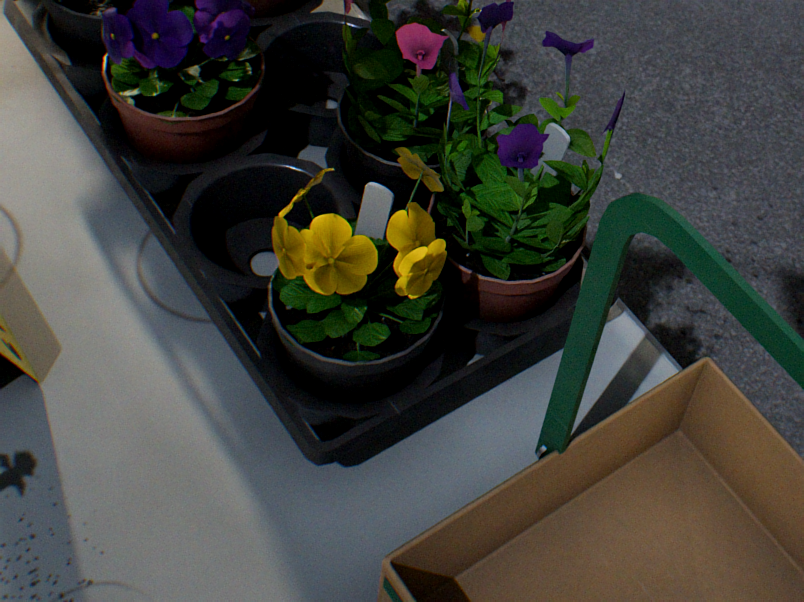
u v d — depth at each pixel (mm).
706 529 710
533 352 776
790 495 688
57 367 704
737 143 1965
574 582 673
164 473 673
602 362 781
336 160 792
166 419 695
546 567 675
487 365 710
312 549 661
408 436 718
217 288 745
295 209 796
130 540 645
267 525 665
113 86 739
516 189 651
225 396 712
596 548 689
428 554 615
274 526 665
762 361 1678
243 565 648
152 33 716
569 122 1921
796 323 1736
